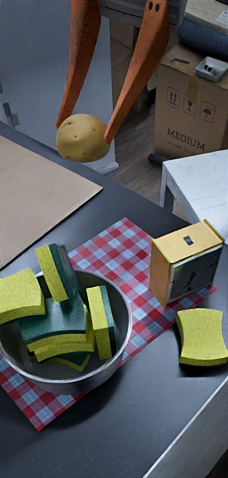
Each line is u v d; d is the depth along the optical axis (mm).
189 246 512
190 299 596
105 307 473
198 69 1488
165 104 1675
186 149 1780
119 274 624
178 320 557
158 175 1877
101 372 474
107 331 478
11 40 1186
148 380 534
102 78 1408
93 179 743
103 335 488
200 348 524
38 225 679
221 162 827
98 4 440
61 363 539
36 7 1185
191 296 599
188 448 575
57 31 1239
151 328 573
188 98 1580
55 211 695
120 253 646
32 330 472
